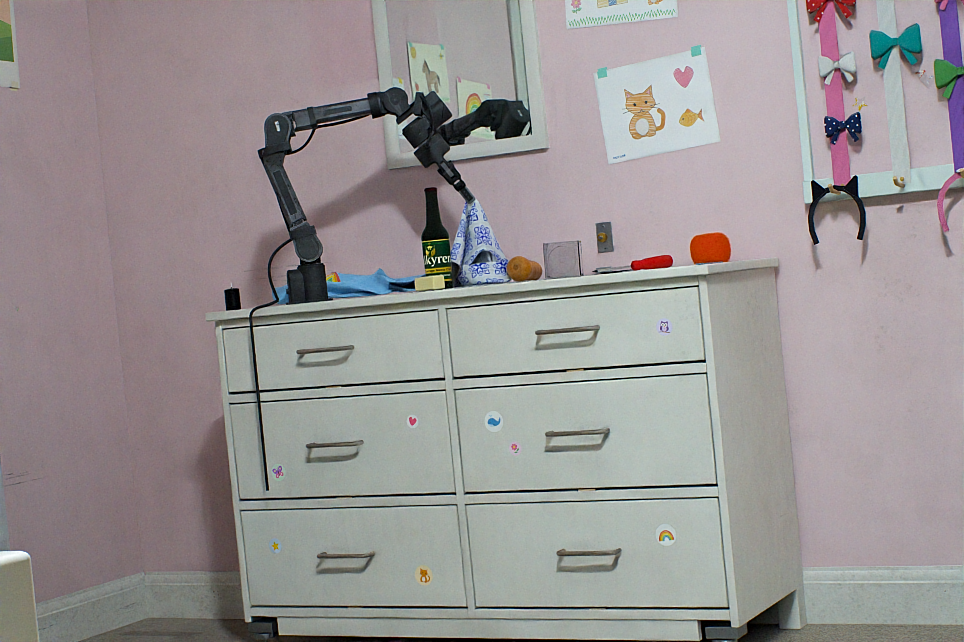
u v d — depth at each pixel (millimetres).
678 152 3883
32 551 4323
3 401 4275
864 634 3628
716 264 3417
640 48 3911
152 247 4609
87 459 4531
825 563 3776
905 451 3677
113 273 4678
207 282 4529
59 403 4454
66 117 4564
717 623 3464
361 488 3806
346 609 3844
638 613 3506
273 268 4426
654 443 3467
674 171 3890
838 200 3699
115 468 4627
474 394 3656
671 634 3479
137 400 4664
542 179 4048
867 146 3677
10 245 4340
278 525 3918
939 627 3622
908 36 3574
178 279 4574
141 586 4661
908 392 3667
